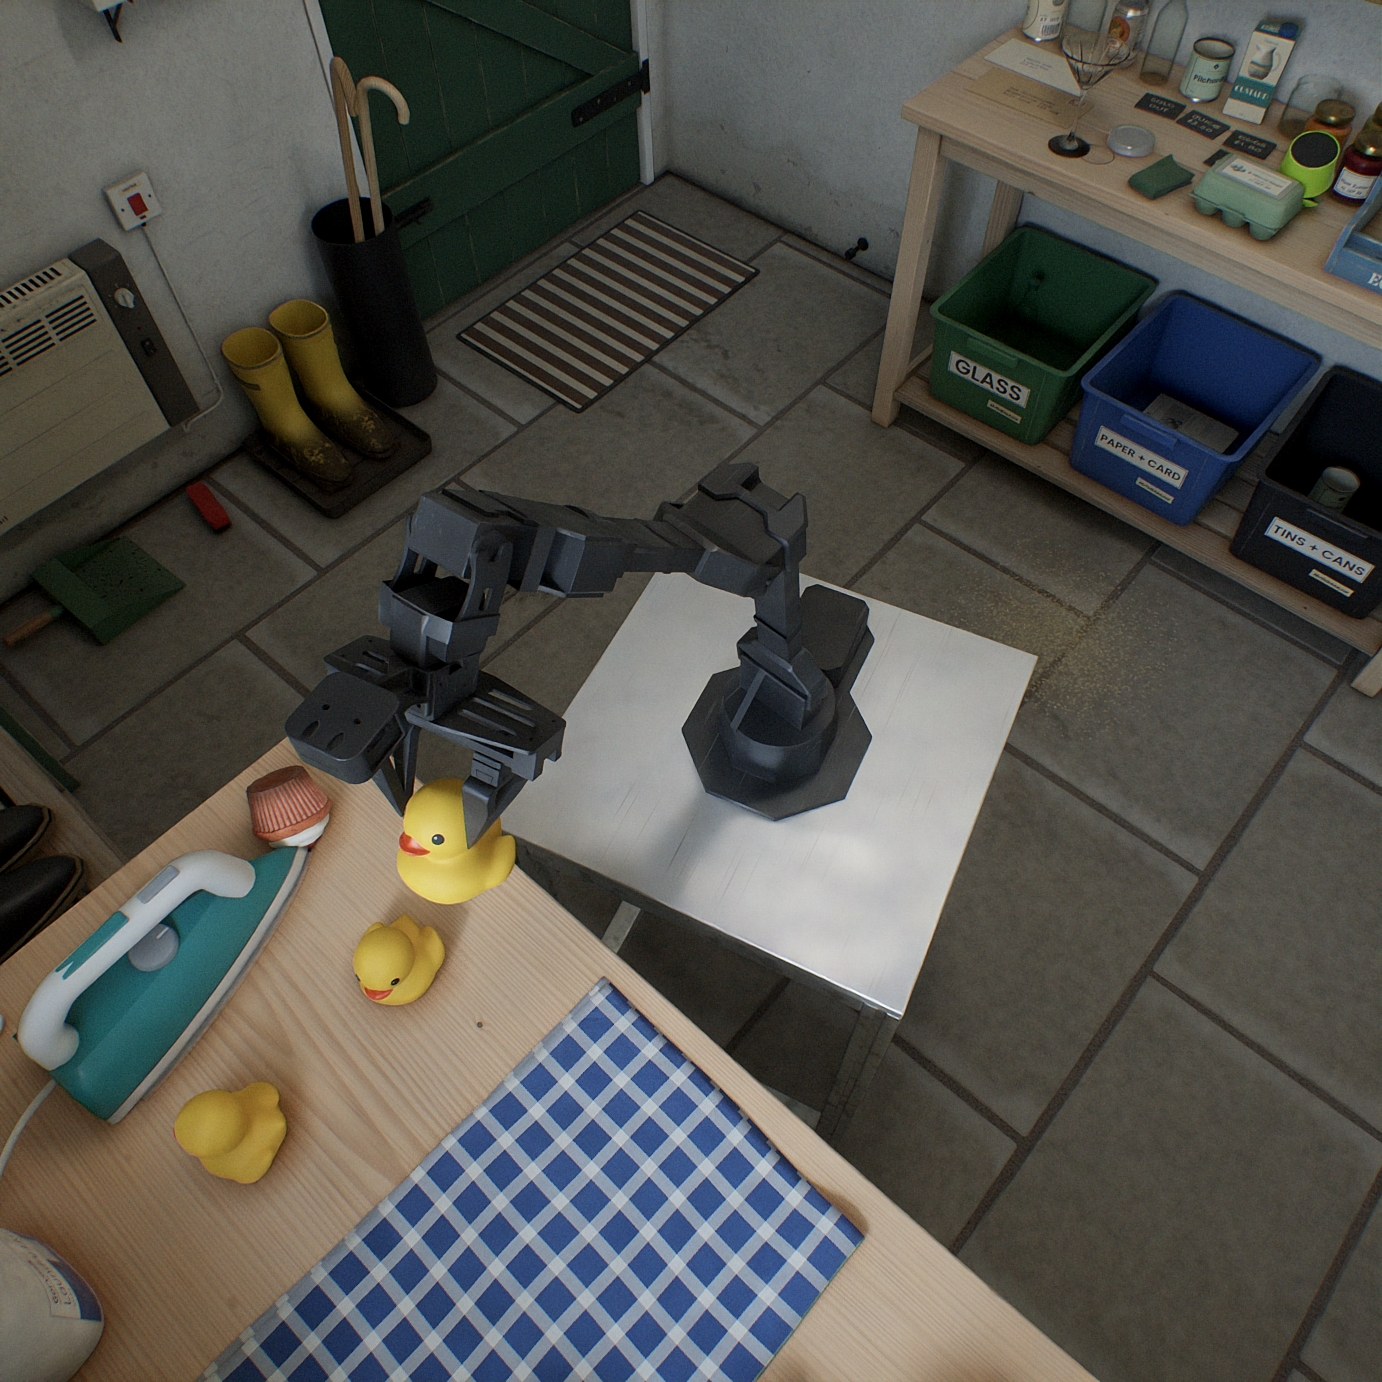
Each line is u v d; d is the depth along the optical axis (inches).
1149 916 77.26
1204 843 80.34
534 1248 34.43
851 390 108.29
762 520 33.22
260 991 39.29
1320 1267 64.73
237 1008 38.96
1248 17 78.34
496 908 40.84
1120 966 75.30
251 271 95.10
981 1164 68.45
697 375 109.94
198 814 43.31
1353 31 74.69
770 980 75.11
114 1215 35.21
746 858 45.58
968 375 95.51
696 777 47.78
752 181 121.89
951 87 81.49
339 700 22.33
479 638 23.95
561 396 108.13
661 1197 35.18
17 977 39.71
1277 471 89.61
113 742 86.86
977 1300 33.47
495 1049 37.97
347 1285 33.89
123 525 99.59
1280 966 75.08
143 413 90.05
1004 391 94.01
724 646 51.75
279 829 40.38
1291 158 69.10
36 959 40.08
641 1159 35.82
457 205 108.34
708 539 31.28
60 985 33.71
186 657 91.36
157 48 78.82
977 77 82.26
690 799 47.18
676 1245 34.40
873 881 44.92
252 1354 32.86
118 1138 36.55
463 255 113.68
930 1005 73.99
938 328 94.06
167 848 42.50
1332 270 68.28
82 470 88.76
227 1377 32.53
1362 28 74.27
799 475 101.99
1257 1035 72.51
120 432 89.41
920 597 93.61
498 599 23.94
